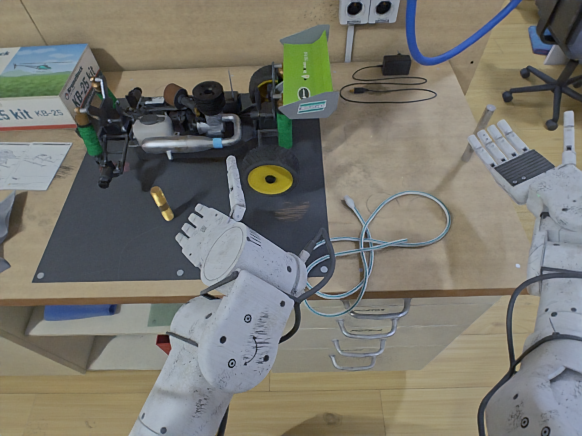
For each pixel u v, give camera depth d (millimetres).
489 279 656
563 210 509
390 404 1315
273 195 740
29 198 800
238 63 1062
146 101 781
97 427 1303
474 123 887
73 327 1033
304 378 1376
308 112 625
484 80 2360
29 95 849
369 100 949
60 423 1313
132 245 720
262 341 358
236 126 721
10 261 711
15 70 911
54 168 846
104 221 755
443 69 1015
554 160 1951
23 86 870
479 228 717
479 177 791
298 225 733
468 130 874
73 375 1407
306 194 777
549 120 2066
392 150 845
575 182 520
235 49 1027
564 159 607
